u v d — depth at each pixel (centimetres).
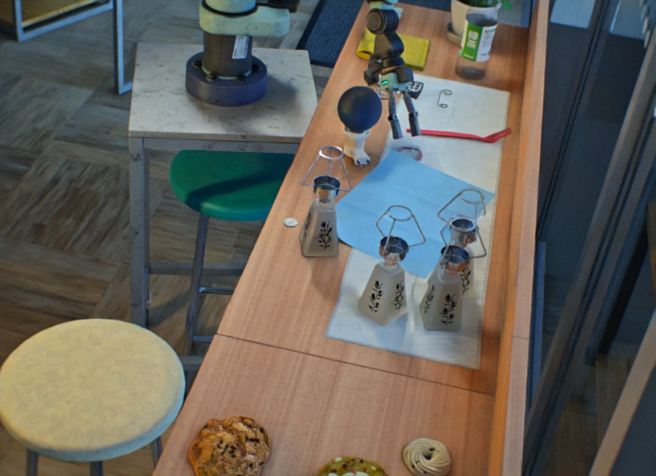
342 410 130.4
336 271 153.5
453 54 219.5
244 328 140.7
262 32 197.5
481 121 196.6
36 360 168.0
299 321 143.3
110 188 318.1
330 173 175.3
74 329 175.0
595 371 259.5
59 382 164.6
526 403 246.5
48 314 268.5
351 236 160.9
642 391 76.9
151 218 308.1
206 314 276.1
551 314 294.5
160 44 222.2
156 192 319.4
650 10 491.2
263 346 138.2
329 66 403.1
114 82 363.8
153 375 168.5
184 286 284.4
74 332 174.4
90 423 158.5
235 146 197.7
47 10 398.7
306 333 141.4
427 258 158.7
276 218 162.6
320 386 133.4
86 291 277.7
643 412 78.0
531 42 216.4
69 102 357.0
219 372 133.2
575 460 249.6
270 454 123.1
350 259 156.2
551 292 302.9
